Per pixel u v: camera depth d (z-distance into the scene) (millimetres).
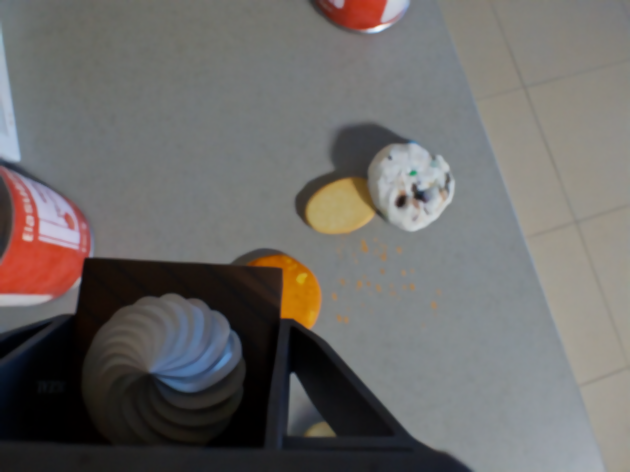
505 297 395
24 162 385
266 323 117
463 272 396
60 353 110
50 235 308
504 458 375
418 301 390
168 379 89
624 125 1421
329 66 416
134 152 393
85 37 405
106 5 411
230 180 394
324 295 385
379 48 422
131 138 394
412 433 373
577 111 1417
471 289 394
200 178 393
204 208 389
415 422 375
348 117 410
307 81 413
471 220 403
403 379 379
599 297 1332
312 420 370
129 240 381
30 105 393
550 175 1378
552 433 381
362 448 83
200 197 391
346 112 411
